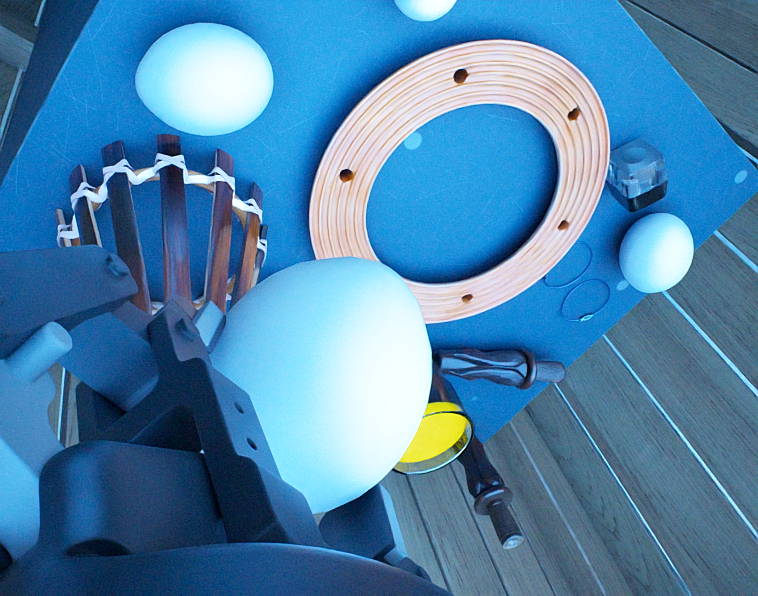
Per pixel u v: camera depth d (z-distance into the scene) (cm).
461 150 50.7
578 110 49.4
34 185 42.6
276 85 43.2
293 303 15.9
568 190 54.1
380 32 43.0
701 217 64.0
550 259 58.5
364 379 15.5
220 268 38.5
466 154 51.1
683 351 94.0
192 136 43.7
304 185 48.6
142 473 8.2
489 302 59.6
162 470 8.7
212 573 5.4
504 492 65.5
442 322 62.7
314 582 5.4
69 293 9.9
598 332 71.1
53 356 8.6
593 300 67.3
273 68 42.4
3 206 42.9
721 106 93.5
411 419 16.8
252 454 10.1
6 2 102.9
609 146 52.2
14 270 8.8
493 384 71.6
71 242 42.7
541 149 53.0
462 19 44.0
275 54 41.9
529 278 59.2
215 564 5.5
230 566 5.5
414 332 16.7
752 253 91.2
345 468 16.0
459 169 51.8
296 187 48.5
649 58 50.4
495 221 56.5
